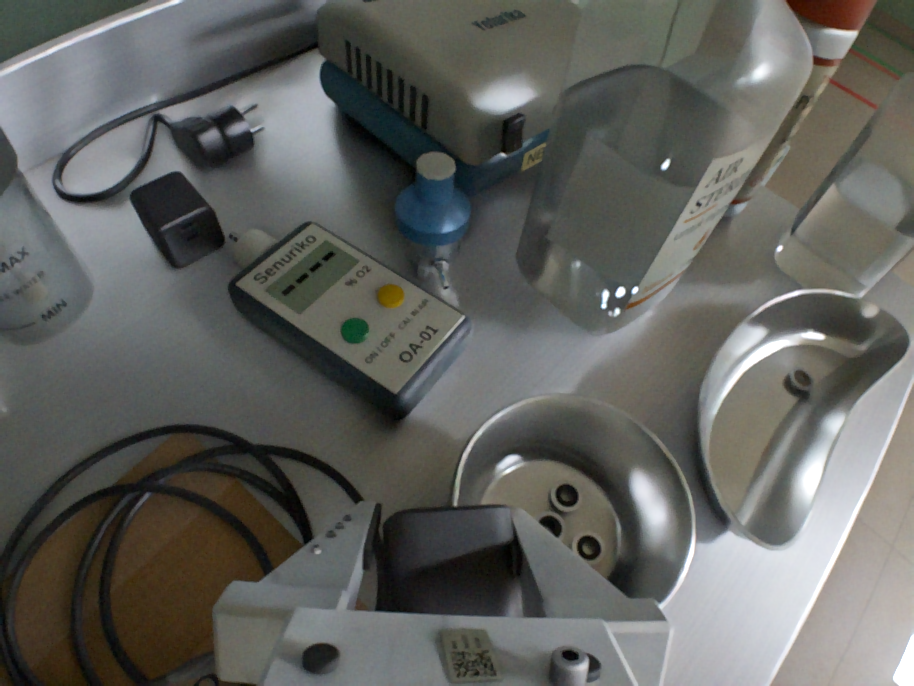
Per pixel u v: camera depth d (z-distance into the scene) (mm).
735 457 291
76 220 345
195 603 225
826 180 335
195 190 318
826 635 1007
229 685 209
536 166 413
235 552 239
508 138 339
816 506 279
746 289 362
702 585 252
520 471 276
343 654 85
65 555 229
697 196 230
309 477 266
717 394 310
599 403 244
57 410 271
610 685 81
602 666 85
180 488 243
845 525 274
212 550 238
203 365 294
